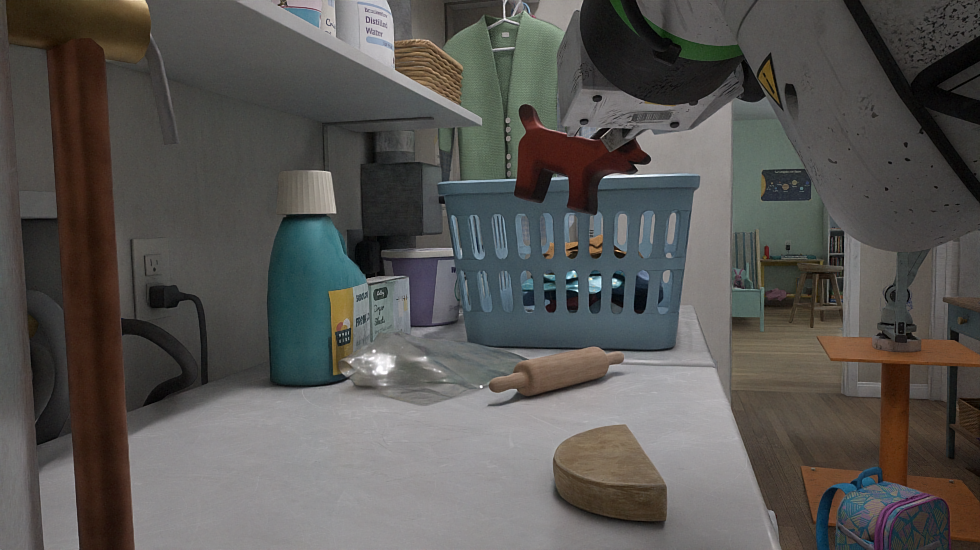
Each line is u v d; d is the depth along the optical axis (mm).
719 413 751
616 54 399
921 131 239
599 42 407
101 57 301
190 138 1078
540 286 1125
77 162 295
